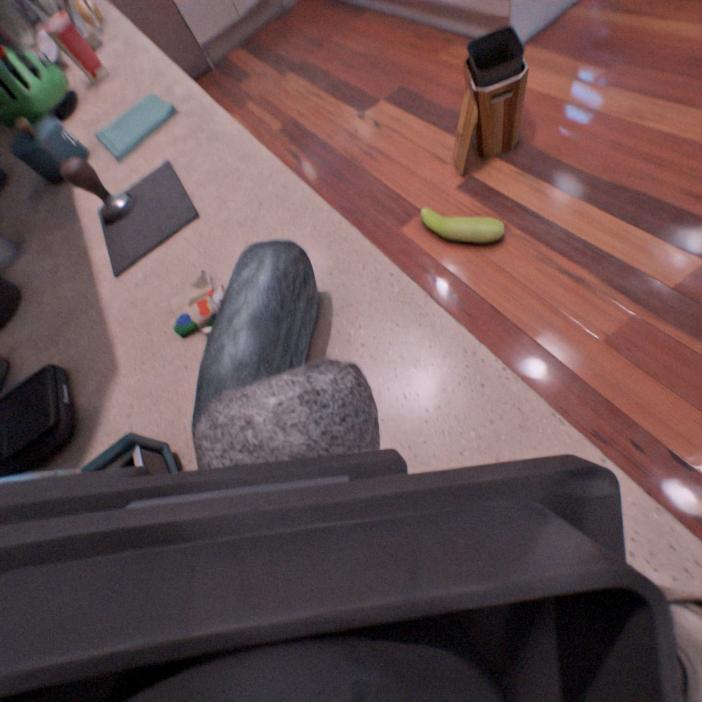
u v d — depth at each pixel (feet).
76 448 1.300
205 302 1.317
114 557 0.165
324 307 1.209
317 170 6.571
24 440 1.297
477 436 0.877
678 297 3.661
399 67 7.170
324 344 1.143
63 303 1.754
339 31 8.688
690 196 4.082
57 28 2.758
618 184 4.441
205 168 1.881
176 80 2.545
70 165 1.712
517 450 0.836
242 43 10.329
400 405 0.975
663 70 4.977
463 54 6.655
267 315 0.912
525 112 5.495
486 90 4.481
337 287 1.229
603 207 4.371
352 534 0.166
